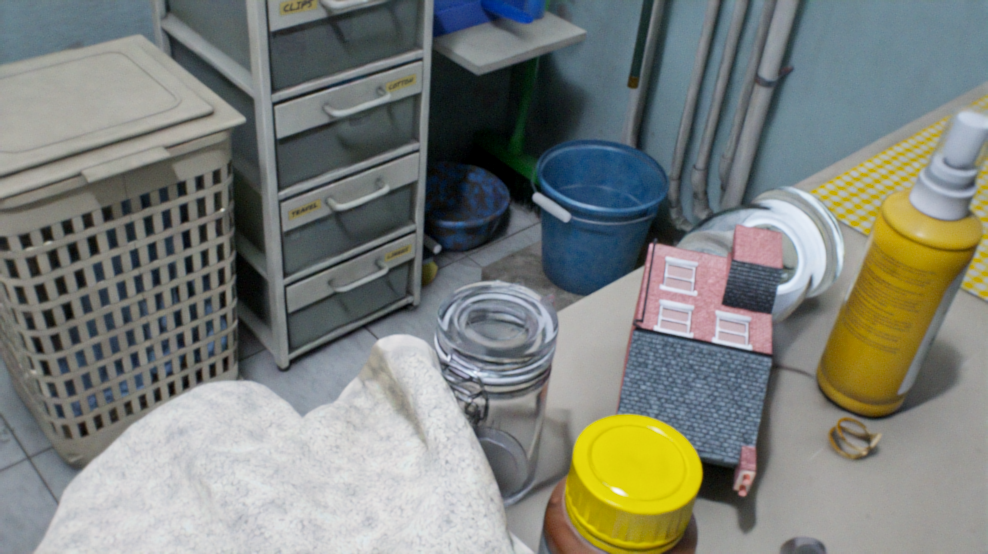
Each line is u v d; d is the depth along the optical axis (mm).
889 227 449
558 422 487
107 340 1416
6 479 1511
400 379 375
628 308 561
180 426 392
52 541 374
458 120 2257
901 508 461
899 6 1533
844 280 598
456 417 346
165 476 393
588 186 1979
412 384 364
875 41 1584
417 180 1716
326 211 1596
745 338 442
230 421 398
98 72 1400
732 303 456
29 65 1400
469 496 326
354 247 1704
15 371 1528
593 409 496
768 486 465
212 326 1618
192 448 379
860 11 1584
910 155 724
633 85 1781
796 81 1722
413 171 1687
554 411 492
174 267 1439
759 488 463
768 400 511
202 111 1341
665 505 312
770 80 1660
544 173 1883
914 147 735
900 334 469
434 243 1933
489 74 2247
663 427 338
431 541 317
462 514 322
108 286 1363
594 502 316
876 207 664
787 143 1784
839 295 586
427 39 1552
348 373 1750
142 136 1297
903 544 444
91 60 1426
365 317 1819
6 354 1538
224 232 1453
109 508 390
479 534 321
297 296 1654
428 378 359
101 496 396
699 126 1925
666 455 328
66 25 1532
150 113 1319
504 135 2397
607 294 570
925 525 454
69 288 1321
